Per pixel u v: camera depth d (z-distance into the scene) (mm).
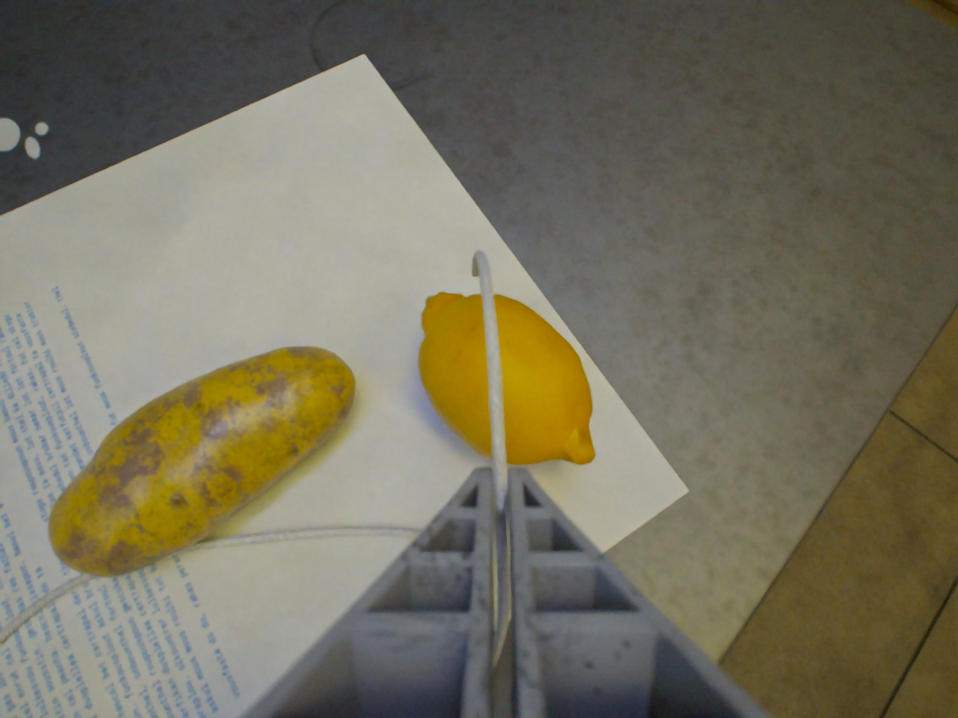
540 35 269
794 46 272
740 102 259
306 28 267
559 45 268
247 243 226
